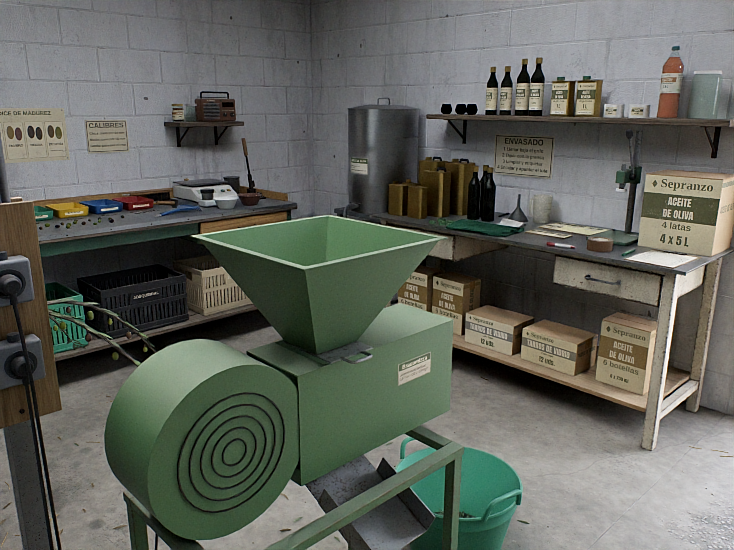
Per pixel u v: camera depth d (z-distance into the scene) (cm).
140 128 403.4
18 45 347.1
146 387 127.3
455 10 383.0
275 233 163.1
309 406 143.3
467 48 381.9
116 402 130.5
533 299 380.6
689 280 284.8
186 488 124.4
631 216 312.0
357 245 164.9
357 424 156.1
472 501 229.5
